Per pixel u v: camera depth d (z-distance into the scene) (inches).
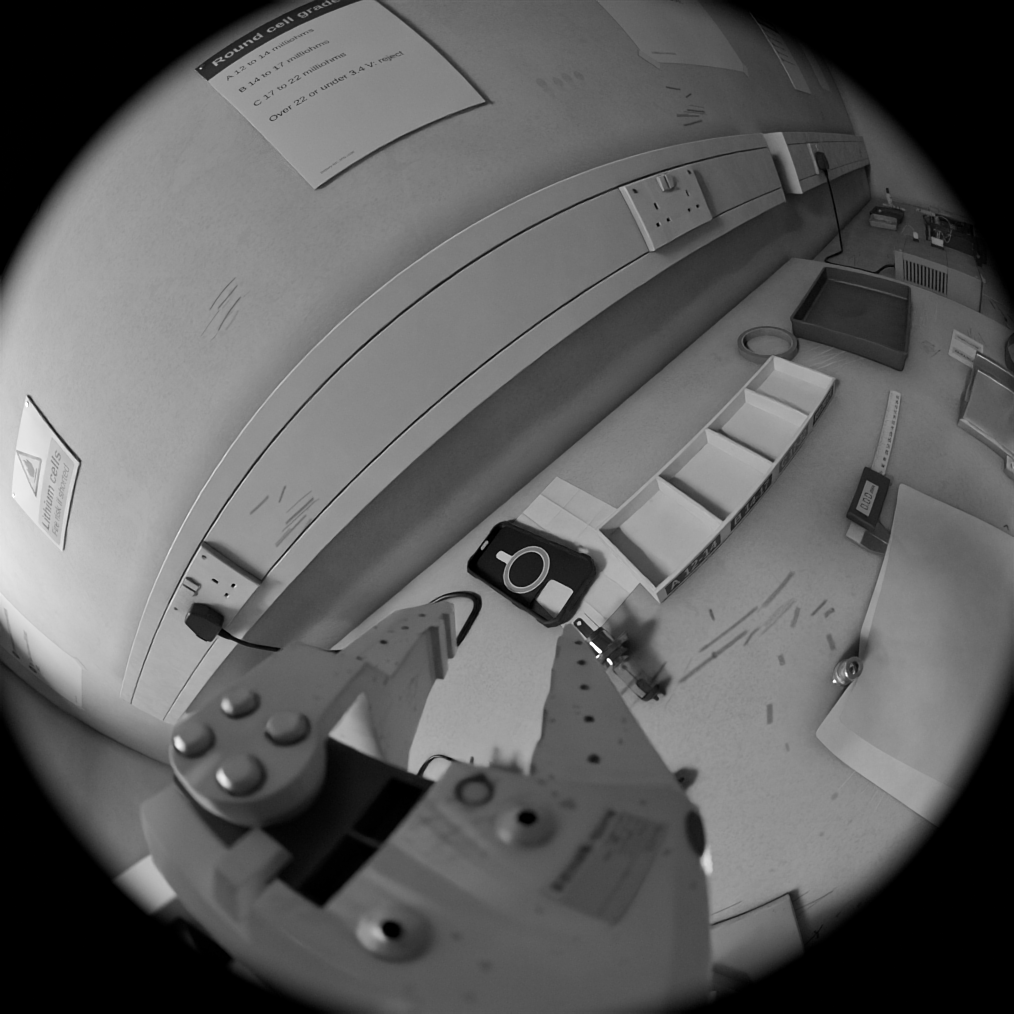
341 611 17.58
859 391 8.41
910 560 4.62
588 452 16.30
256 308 8.96
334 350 9.65
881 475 6.25
